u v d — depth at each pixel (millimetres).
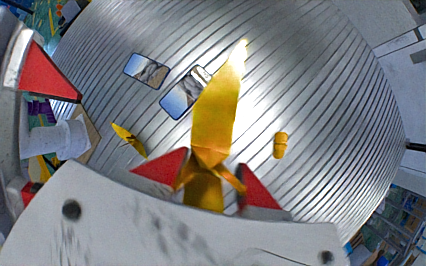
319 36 324
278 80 360
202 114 95
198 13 356
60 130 295
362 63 311
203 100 91
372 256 839
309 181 367
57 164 1098
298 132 353
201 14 349
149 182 60
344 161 352
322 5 306
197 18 351
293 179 362
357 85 323
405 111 310
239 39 359
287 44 338
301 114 350
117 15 369
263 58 347
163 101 364
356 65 317
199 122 97
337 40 317
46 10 1241
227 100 91
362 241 943
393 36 179
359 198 347
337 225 359
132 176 59
